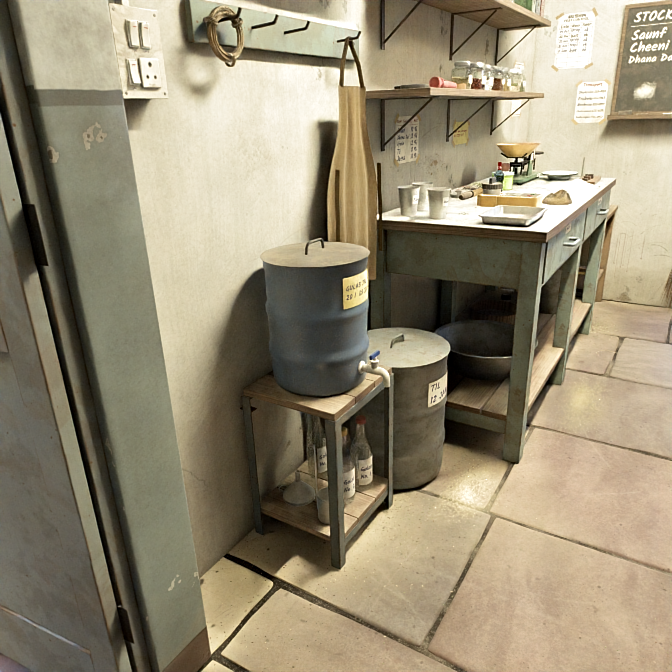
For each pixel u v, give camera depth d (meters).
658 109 3.222
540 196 2.099
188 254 1.331
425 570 1.578
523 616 1.427
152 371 1.037
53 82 0.792
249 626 1.423
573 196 2.347
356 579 1.556
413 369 1.733
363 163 1.805
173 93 1.214
